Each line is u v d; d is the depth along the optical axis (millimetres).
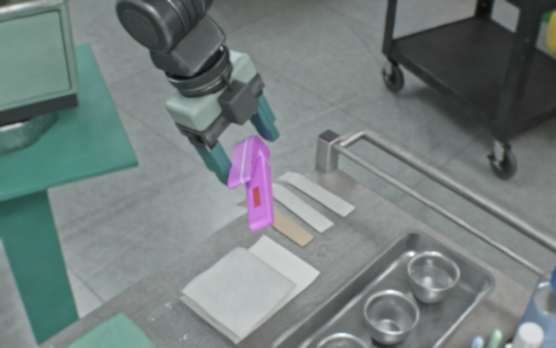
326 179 1032
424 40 2787
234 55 758
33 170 1006
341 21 3282
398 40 2777
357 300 859
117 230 2204
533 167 2512
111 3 3369
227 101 726
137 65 2937
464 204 2349
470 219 2294
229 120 754
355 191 1014
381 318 830
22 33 922
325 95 2807
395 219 973
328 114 2710
